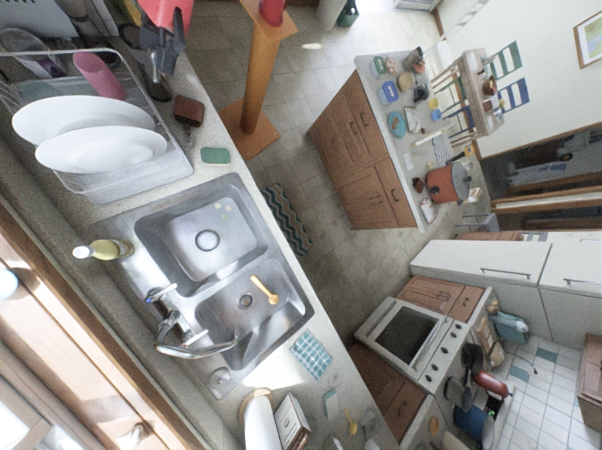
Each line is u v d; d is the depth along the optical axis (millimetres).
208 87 1543
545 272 1555
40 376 352
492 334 1668
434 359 1432
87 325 389
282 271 831
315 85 2054
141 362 503
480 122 2377
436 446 1226
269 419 627
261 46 898
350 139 1473
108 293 505
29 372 345
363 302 2194
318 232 1960
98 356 389
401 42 2860
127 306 545
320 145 1809
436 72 3303
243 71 1688
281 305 979
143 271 585
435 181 1276
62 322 368
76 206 527
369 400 984
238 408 690
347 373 928
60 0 414
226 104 1602
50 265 408
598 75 2462
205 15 1565
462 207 3458
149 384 472
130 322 520
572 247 1643
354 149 1490
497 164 4376
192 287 734
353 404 934
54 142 339
